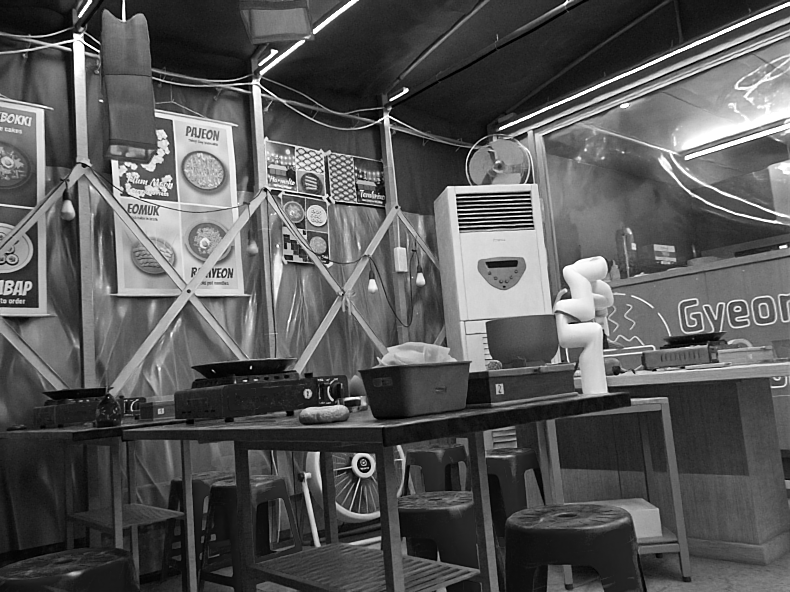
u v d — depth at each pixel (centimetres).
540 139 502.7
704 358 283.5
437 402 116.3
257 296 540.7
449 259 436.6
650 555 285.6
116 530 228.3
